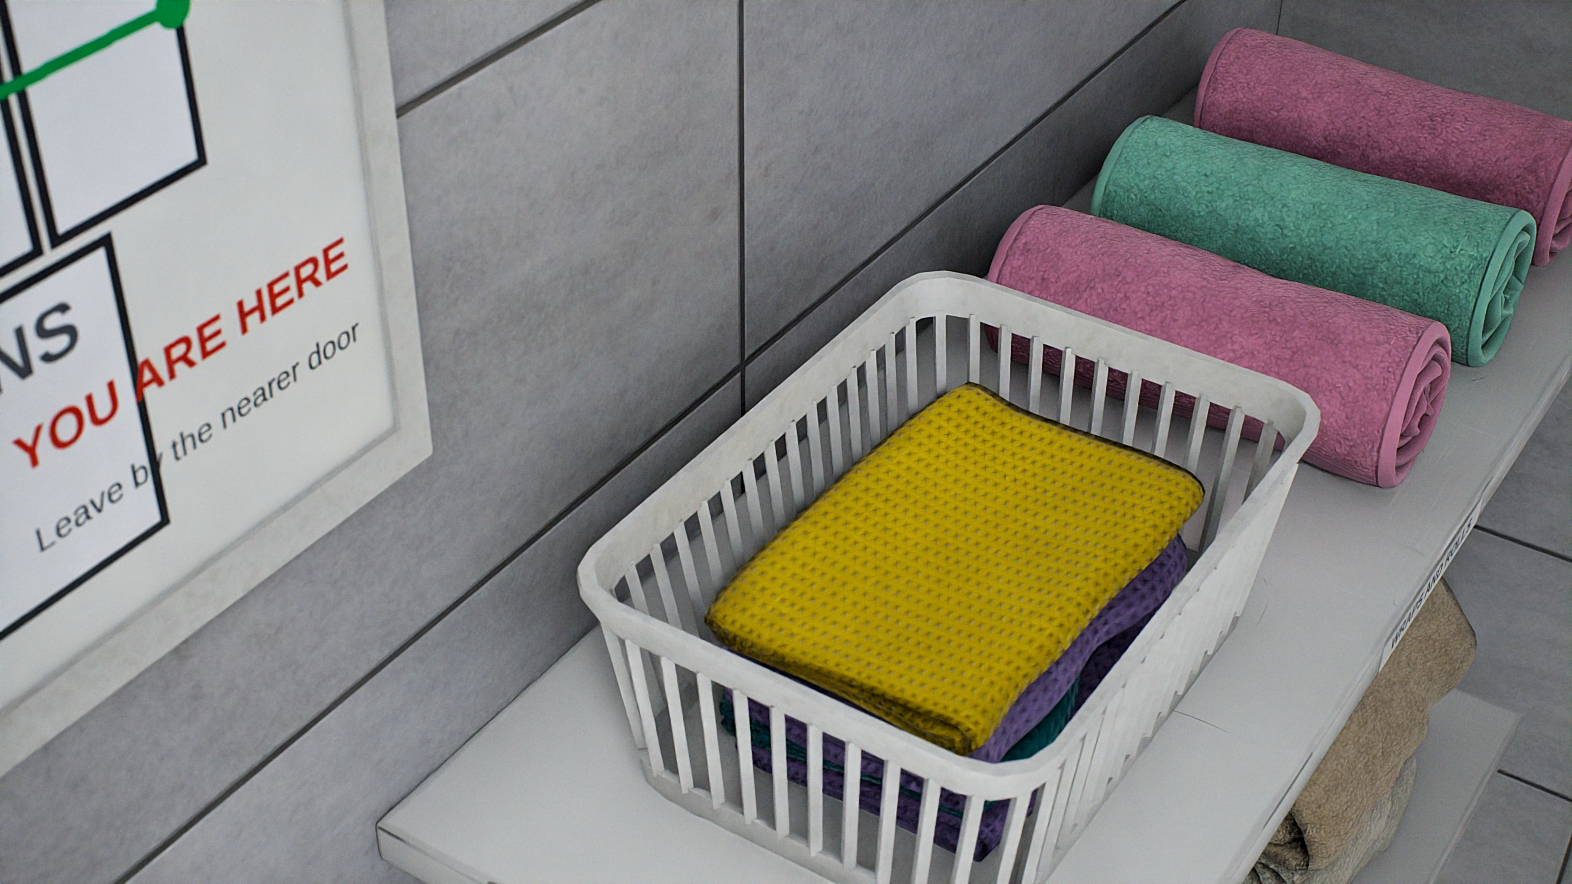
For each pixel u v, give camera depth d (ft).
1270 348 3.063
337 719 2.443
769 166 2.858
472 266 2.372
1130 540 2.650
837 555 2.631
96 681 2.008
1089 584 2.583
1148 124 3.522
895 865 2.504
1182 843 2.557
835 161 3.011
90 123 1.785
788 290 3.021
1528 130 3.527
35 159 1.749
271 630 2.286
